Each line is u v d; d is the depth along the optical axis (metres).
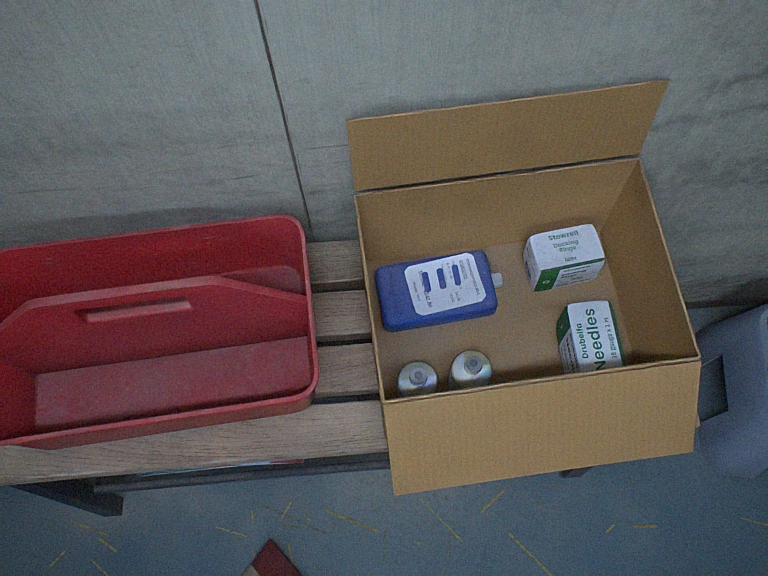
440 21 0.750
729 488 1.445
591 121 0.894
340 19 0.737
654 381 0.872
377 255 1.109
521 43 0.788
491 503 1.429
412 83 0.833
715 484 1.447
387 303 1.059
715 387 1.518
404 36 0.765
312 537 1.406
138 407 1.037
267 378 1.053
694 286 1.460
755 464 1.388
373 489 1.438
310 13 0.727
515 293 1.102
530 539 1.407
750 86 0.890
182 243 1.034
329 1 0.715
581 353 0.983
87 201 1.009
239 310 0.954
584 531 1.413
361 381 1.055
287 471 1.305
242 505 1.427
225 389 1.047
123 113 0.845
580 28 0.775
